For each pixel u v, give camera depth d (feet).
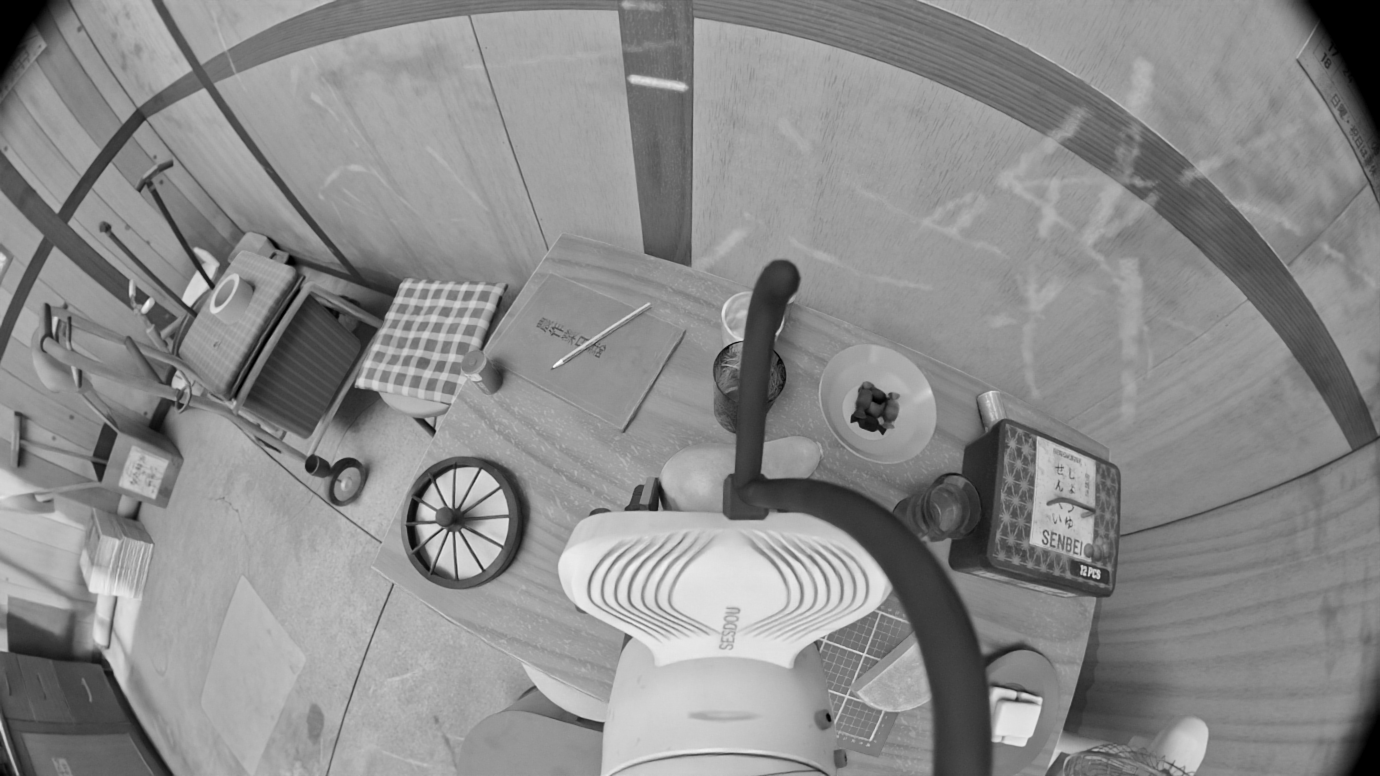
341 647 3.054
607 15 1.068
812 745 0.327
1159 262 0.903
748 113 1.276
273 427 3.463
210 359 2.107
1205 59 0.325
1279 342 0.669
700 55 1.128
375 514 3.477
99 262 2.200
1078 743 1.508
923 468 1.683
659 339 1.848
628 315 1.866
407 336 2.469
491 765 1.993
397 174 2.219
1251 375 0.868
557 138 1.659
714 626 0.383
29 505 1.169
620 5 1.020
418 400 2.409
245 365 2.196
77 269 1.895
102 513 2.615
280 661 2.953
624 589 0.370
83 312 2.167
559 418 1.780
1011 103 0.831
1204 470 1.432
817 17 0.880
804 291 1.991
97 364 1.058
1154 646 1.706
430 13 1.132
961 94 0.896
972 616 1.470
